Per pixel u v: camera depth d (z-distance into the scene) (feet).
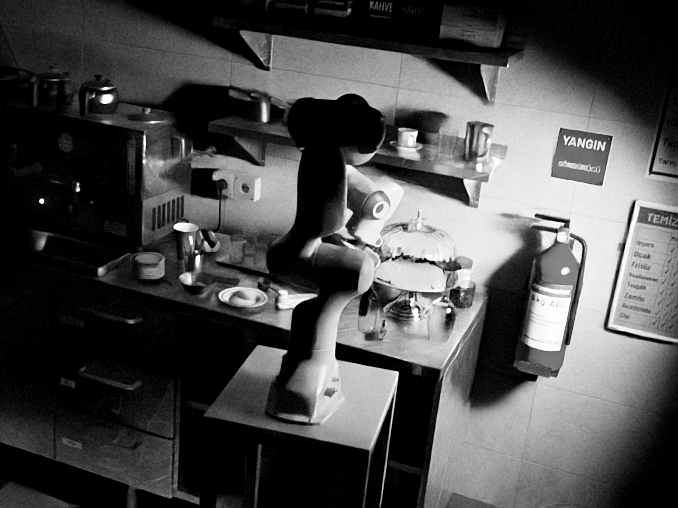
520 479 9.957
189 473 9.602
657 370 8.988
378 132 6.100
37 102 9.506
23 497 9.994
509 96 8.709
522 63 8.566
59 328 9.234
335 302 6.476
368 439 6.394
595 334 9.117
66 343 9.262
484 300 9.199
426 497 8.341
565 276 8.516
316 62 9.358
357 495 6.415
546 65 8.488
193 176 10.362
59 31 10.444
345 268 6.354
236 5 9.502
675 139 8.242
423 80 8.983
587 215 8.777
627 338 9.004
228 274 9.218
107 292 8.750
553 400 9.516
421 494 8.263
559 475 9.759
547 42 8.421
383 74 9.122
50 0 10.360
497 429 9.876
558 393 9.469
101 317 8.976
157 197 9.538
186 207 10.186
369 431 6.499
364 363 10.178
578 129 8.550
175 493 9.428
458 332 8.374
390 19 8.464
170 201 9.809
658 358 8.947
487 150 8.315
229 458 10.049
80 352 9.227
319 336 6.600
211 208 10.404
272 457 9.313
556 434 9.624
